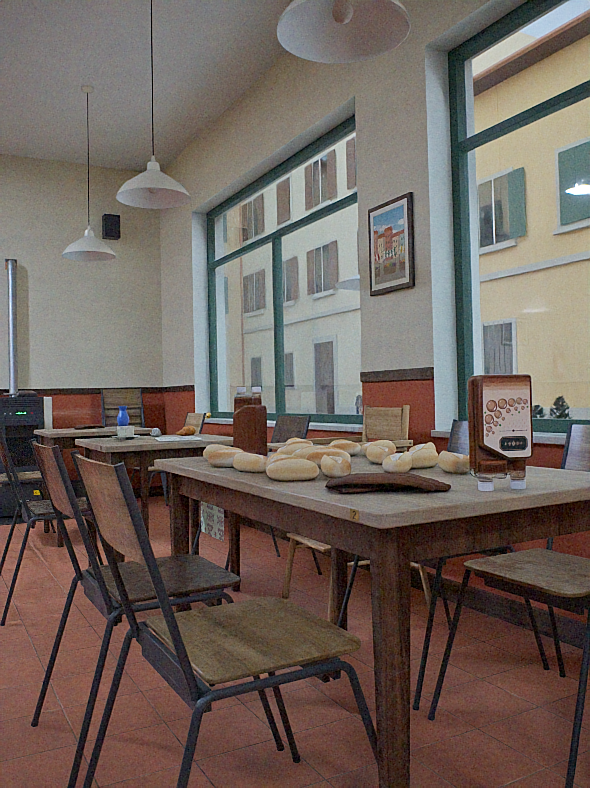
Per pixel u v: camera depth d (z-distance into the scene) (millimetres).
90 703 1597
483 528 1341
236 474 1798
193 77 4759
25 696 2184
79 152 6149
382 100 3520
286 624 1473
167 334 6657
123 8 3874
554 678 2235
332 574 2571
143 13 3933
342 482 1394
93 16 3946
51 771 1730
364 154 3673
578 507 1475
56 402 6313
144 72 4663
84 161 6387
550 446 2611
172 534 2261
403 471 1708
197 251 6047
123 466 1129
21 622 2932
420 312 3284
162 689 2228
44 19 3957
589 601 1666
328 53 2091
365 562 2896
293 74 4352
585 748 1782
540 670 2305
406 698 1231
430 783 1645
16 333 6082
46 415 5727
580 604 1690
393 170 3450
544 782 1631
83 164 6464
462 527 1316
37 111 5239
